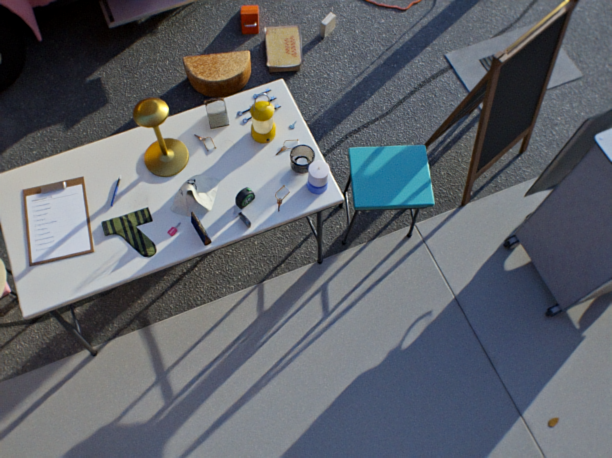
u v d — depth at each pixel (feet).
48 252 6.447
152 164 6.825
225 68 9.872
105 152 6.966
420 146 7.974
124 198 6.713
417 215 8.379
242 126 7.067
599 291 7.750
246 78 10.184
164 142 6.626
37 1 9.786
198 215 6.604
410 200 7.651
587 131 6.905
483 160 8.604
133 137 7.041
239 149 6.939
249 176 6.789
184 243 6.471
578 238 7.352
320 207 6.615
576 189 7.051
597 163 6.552
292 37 10.481
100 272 6.357
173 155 6.848
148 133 7.059
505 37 10.598
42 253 6.444
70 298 6.247
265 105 6.516
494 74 6.951
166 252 6.433
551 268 8.157
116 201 6.700
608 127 7.062
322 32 10.609
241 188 6.729
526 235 8.460
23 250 6.483
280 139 6.981
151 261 6.395
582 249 7.355
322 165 6.390
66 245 6.475
